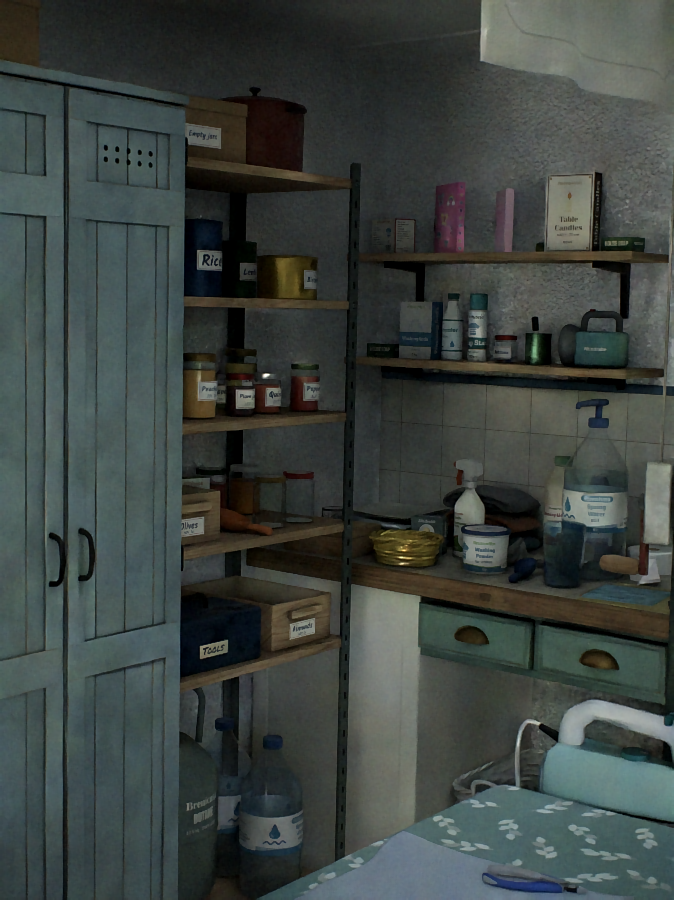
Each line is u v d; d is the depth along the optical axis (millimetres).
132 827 2991
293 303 3397
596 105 3875
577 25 1275
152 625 2984
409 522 4096
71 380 2749
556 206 3808
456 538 3849
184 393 3288
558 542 3886
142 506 2936
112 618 2895
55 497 2741
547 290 4010
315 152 4076
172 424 2978
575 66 1273
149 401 2927
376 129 4295
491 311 4131
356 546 3816
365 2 3517
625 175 3835
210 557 3866
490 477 4158
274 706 3974
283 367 4043
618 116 3836
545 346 3857
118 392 2857
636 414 3851
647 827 1860
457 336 4053
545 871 1707
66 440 2759
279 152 3443
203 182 3473
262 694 3993
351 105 4188
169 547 3001
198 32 3664
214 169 3145
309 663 3882
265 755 4004
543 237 4007
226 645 3345
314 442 4184
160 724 3032
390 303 4357
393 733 3717
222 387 3620
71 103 2691
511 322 4091
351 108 4190
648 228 3806
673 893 1650
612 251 3624
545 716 4111
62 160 2686
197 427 3170
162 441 2967
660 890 1658
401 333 4161
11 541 2672
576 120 3916
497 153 4082
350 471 3624
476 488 4019
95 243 2776
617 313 3739
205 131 3186
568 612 3317
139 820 3006
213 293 3295
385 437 4388
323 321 4170
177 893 3111
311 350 4138
